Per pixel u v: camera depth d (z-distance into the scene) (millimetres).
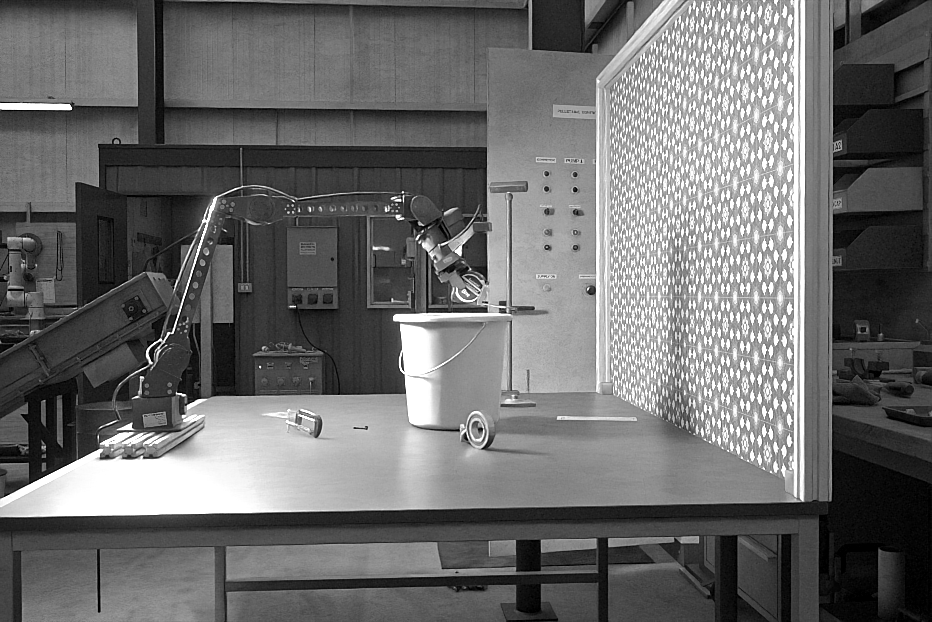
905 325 2949
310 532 1429
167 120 11445
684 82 2225
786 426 1632
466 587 3581
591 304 3737
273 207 2157
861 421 1725
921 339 2861
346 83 11626
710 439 2047
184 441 2098
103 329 4914
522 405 2705
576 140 3709
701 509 1458
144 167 8683
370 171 8865
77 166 11363
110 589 3601
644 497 1505
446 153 8907
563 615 3289
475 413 1983
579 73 3708
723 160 1952
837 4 3921
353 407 2710
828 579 2321
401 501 1484
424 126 11719
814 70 1466
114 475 1707
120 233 8487
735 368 1887
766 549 2869
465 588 3580
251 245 8771
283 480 1655
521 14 11800
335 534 1431
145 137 10784
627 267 2818
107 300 4913
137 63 11403
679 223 2273
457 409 2231
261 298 8797
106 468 1776
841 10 3475
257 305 8795
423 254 6818
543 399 2892
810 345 1464
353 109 11457
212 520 1409
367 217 8842
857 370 2485
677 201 2289
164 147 8672
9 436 7503
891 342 2782
